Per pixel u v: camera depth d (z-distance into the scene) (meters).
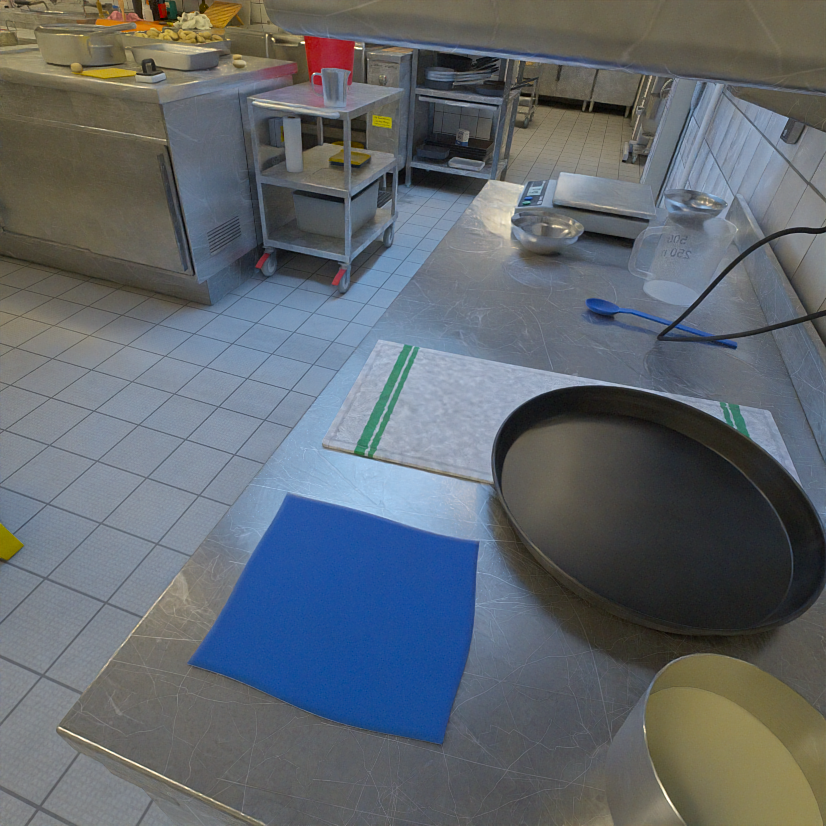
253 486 0.530
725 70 0.059
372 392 0.655
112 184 2.242
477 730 0.370
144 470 1.723
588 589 0.421
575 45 0.062
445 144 4.141
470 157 4.140
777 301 0.861
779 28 0.055
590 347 0.780
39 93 2.087
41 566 1.431
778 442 0.632
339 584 0.448
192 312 2.513
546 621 0.438
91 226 2.424
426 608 0.437
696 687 0.355
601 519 0.520
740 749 0.328
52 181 2.364
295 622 0.420
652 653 0.422
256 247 2.808
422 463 0.565
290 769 0.345
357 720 0.368
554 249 1.010
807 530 0.501
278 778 0.340
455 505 0.528
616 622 0.441
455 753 0.358
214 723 0.363
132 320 2.424
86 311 2.458
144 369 2.143
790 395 0.718
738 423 0.655
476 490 0.546
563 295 0.907
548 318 0.840
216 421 1.930
